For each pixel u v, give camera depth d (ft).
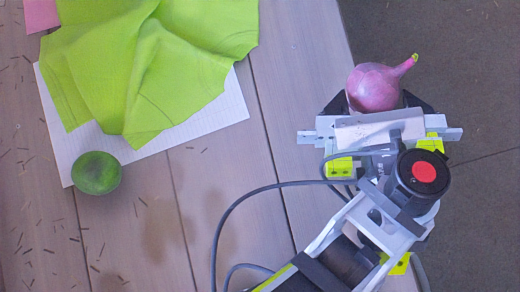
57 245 3.156
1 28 3.426
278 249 3.152
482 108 6.327
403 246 2.306
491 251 6.015
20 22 3.433
